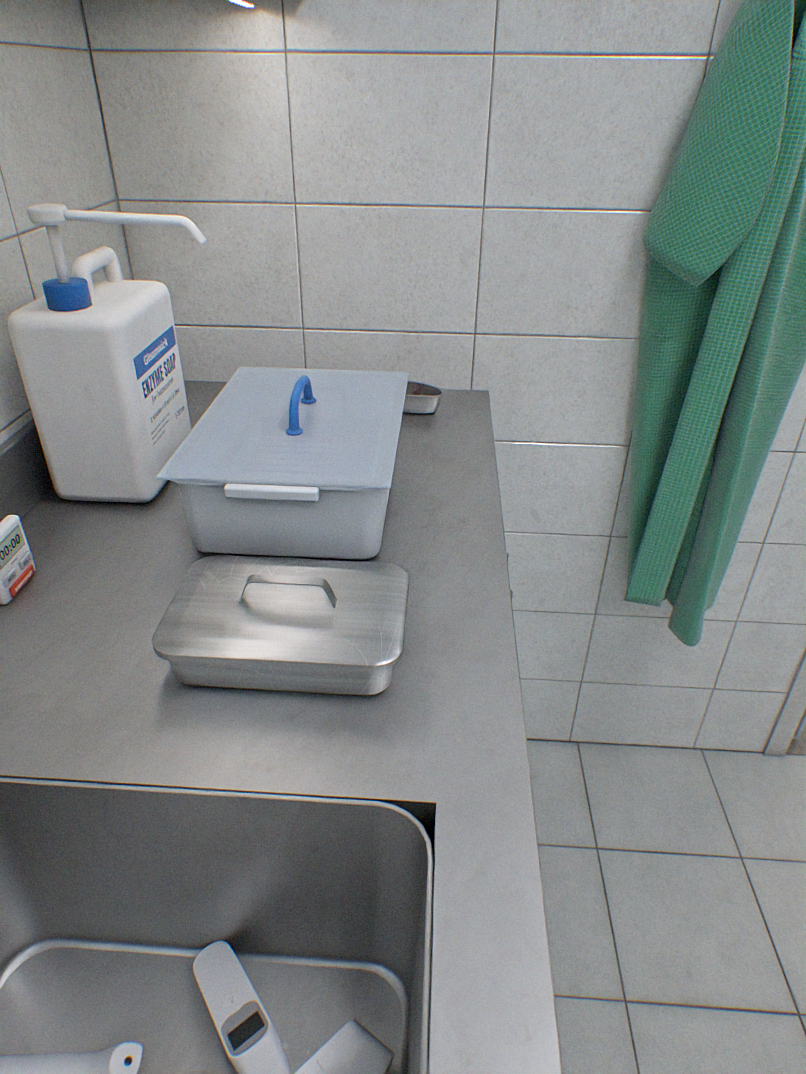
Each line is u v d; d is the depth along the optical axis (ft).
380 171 3.617
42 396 2.760
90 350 2.645
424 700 2.091
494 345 4.059
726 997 4.157
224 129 3.561
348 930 2.082
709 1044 3.952
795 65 2.972
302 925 2.084
